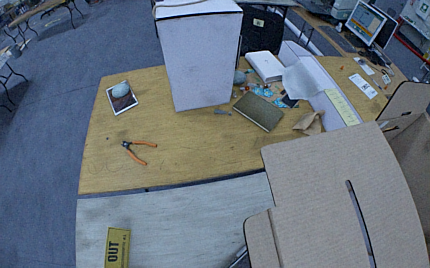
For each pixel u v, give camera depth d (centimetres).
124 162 65.0
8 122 168.7
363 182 20.6
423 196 27.5
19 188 124.3
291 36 267.5
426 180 27.0
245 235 18.6
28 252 94.7
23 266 86.5
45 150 148.8
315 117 70.4
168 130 72.9
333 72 98.1
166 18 42.8
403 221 16.3
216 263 47.9
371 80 97.8
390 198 18.5
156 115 77.0
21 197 119.9
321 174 22.4
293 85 87.6
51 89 198.5
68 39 278.2
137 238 51.0
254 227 19.4
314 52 239.2
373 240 16.4
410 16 318.6
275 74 86.6
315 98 77.4
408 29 346.7
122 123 74.6
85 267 43.9
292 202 21.2
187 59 56.2
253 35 126.7
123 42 251.2
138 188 60.2
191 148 68.8
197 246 50.6
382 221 17.3
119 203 56.7
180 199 58.5
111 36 265.9
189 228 53.5
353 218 18.6
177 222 54.4
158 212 55.9
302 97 83.8
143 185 60.6
